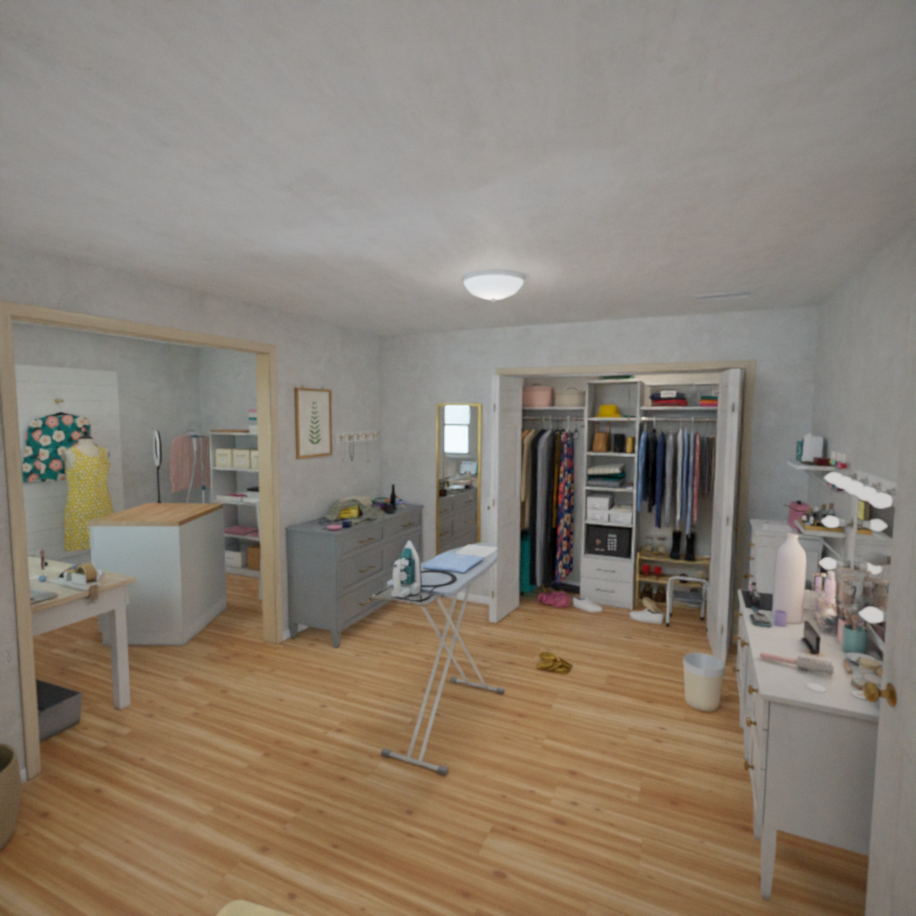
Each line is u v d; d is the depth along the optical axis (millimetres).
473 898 1902
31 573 3161
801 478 3737
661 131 1389
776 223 2055
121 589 3060
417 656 3776
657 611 4579
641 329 4093
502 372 4574
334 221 2048
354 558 3997
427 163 1569
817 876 2004
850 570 2432
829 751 1780
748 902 1895
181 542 3893
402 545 4660
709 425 4653
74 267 2598
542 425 5270
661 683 3416
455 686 3365
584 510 4783
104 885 1953
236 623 4354
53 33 1043
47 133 1417
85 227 2135
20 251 2393
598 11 977
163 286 3024
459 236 2215
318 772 2559
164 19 1003
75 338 4883
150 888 1940
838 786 1777
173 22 1010
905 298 2065
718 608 3650
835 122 1346
